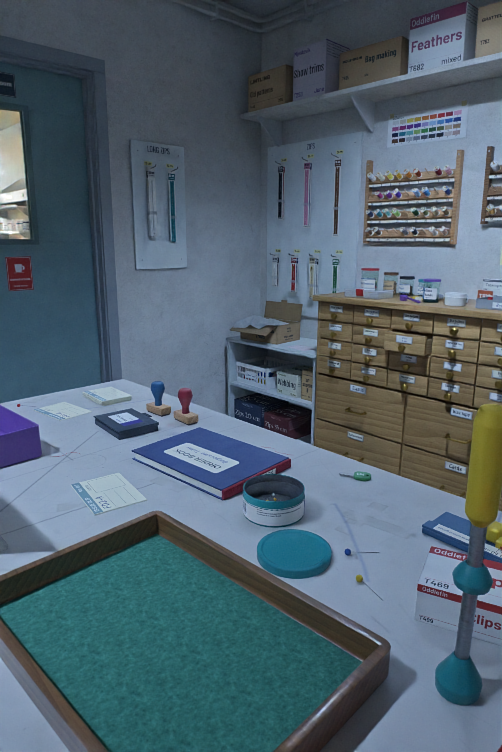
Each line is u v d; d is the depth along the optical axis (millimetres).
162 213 2870
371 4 2601
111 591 516
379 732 372
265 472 774
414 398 2348
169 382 3134
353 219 2880
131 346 2908
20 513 679
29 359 2602
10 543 610
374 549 602
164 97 2770
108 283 2729
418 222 2630
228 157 3139
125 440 933
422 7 2421
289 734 364
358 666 394
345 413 2647
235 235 3287
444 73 2207
